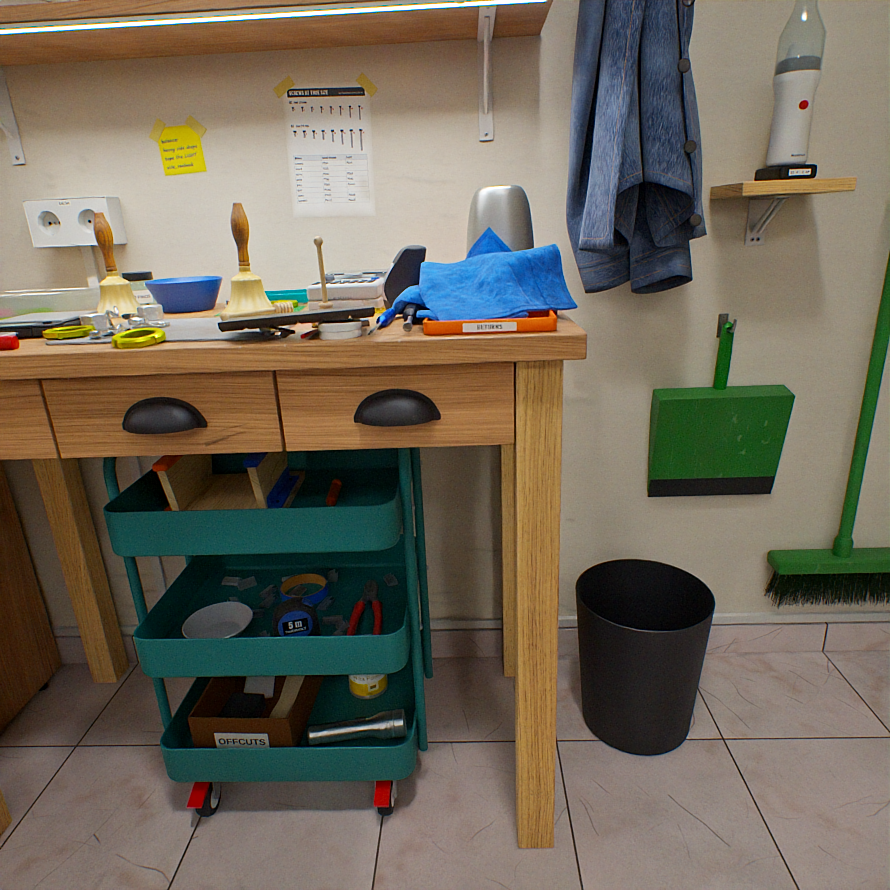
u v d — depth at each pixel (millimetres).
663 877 935
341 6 842
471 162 1098
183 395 756
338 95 1069
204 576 1198
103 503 1340
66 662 1466
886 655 1374
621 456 1270
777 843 977
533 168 1099
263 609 1096
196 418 758
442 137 1087
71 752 1212
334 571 1203
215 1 841
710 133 1072
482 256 831
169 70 1065
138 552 878
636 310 1174
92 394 759
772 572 1347
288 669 937
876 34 1018
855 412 1226
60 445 782
